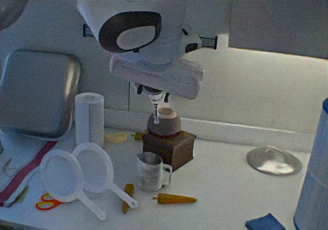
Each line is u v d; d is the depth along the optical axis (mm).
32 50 1471
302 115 1466
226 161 1406
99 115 1362
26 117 1411
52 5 1445
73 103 1470
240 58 1418
